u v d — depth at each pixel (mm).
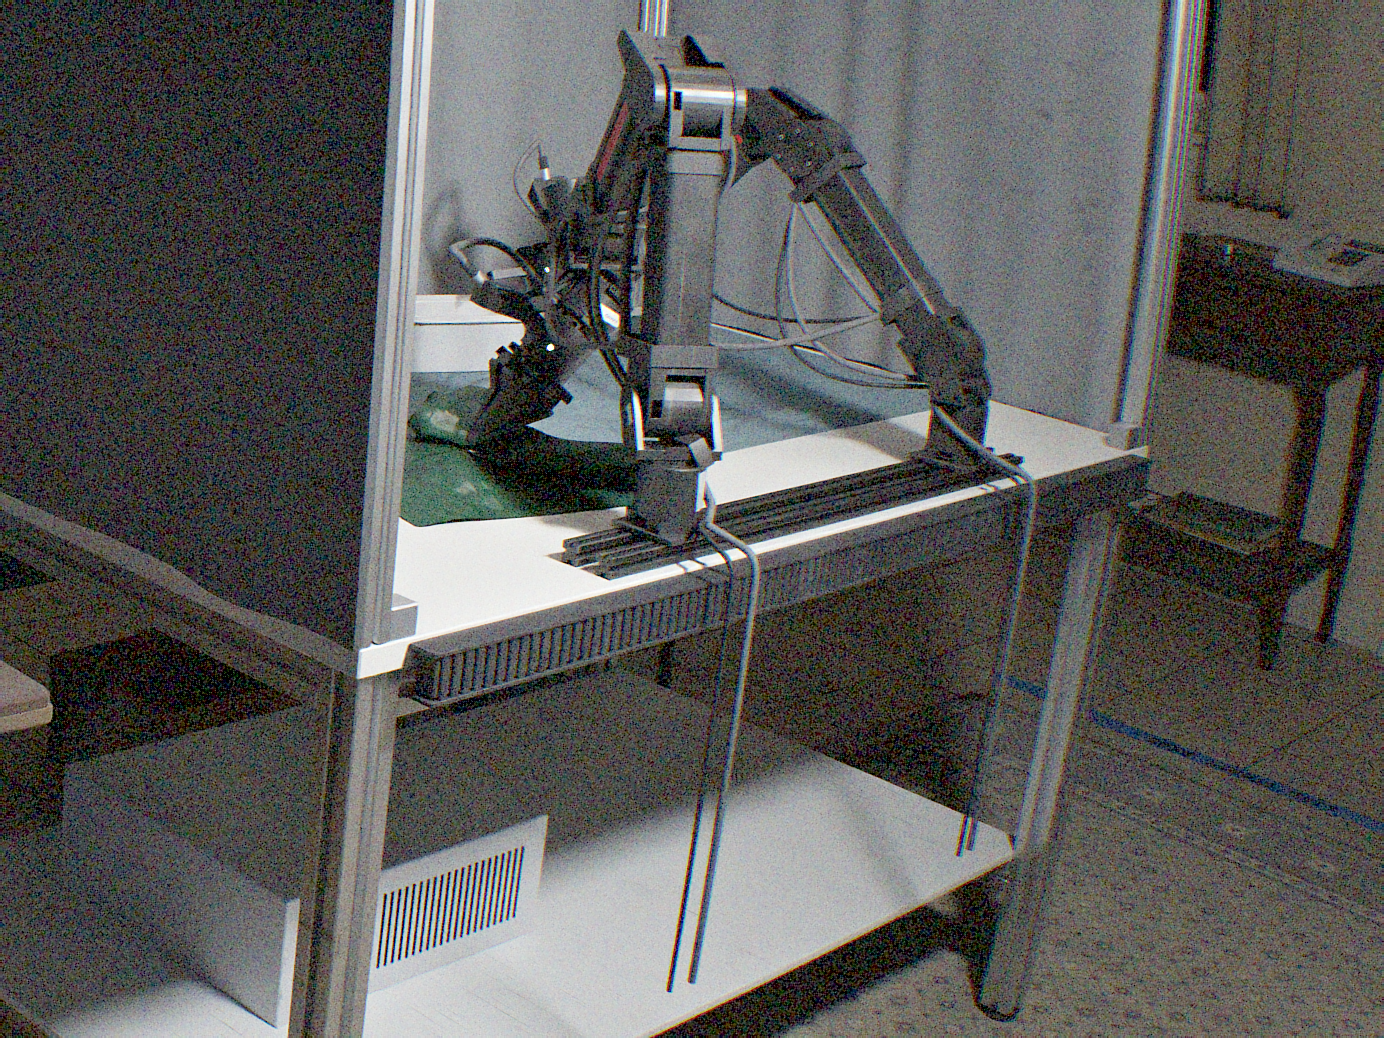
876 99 2542
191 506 1719
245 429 1637
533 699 2918
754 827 2523
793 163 2119
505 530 1884
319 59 1515
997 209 2414
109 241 1771
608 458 1961
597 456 1964
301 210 1556
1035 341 2398
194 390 1694
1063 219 2340
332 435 1570
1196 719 3480
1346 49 3693
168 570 1777
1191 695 3593
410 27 1452
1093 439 2291
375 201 1486
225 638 1756
